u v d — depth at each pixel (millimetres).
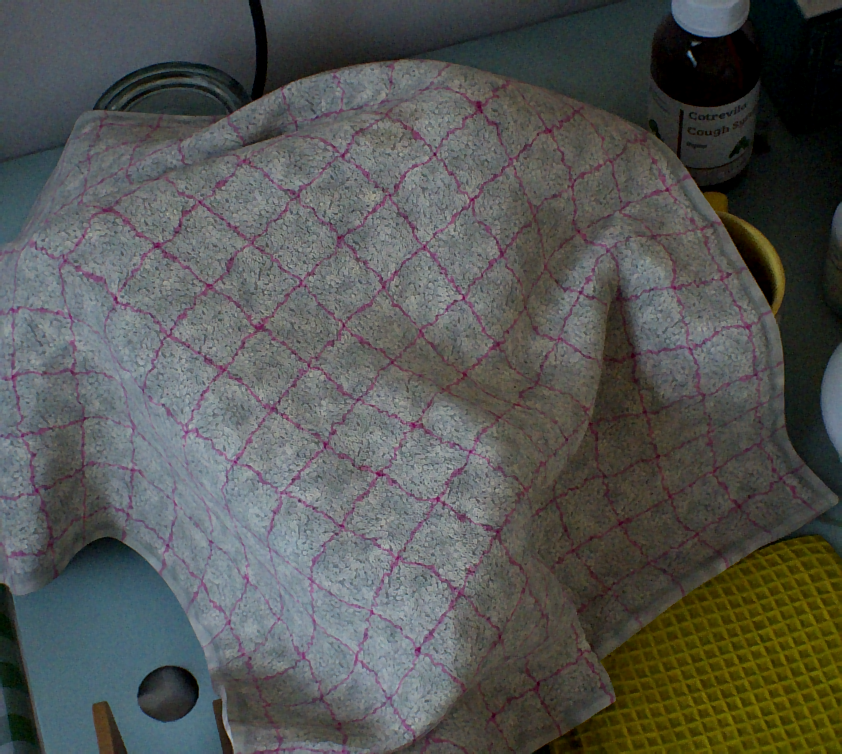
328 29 1130
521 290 912
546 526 958
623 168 950
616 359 946
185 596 933
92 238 866
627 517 975
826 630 939
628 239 937
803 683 928
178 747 936
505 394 890
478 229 901
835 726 915
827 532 980
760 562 962
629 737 914
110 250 865
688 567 960
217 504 864
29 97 1105
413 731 804
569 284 930
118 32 1088
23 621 976
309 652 858
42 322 882
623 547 971
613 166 946
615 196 952
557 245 937
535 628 853
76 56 1092
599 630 939
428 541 815
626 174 952
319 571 816
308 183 882
